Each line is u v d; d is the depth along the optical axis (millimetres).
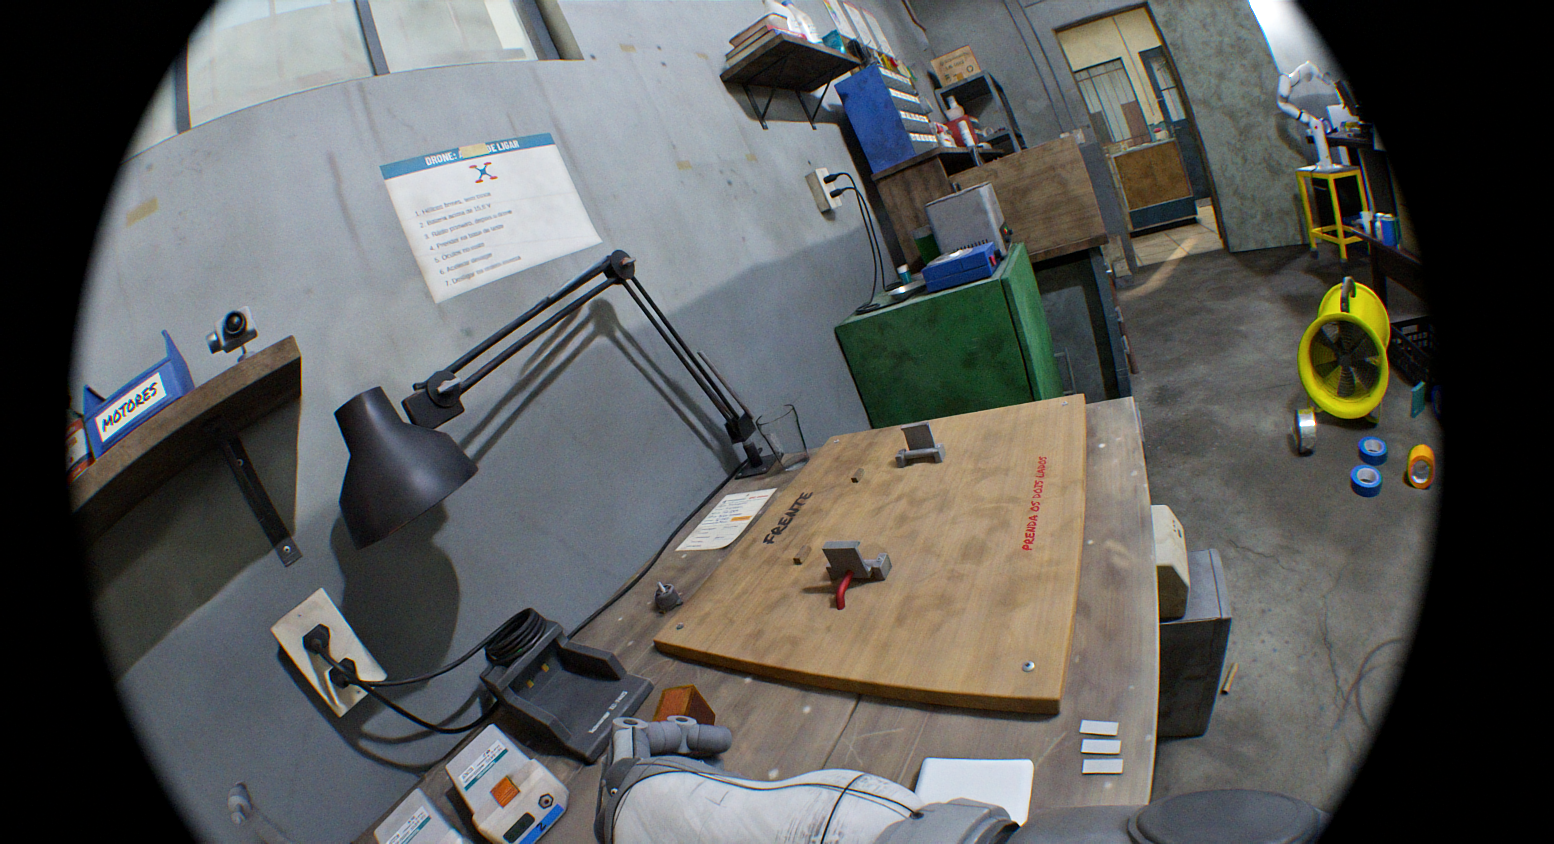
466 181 595
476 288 601
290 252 412
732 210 1034
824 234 1323
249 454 370
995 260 1065
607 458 730
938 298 1084
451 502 547
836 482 670
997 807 110
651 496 781
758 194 1117
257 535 366
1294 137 1909
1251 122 2144
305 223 425
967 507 485
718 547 683
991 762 245
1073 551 359
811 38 1196
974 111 3506
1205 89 2299
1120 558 345
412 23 1713
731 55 1044
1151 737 210
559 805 338
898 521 521
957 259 1048
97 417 165
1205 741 668
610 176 794
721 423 922
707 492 872
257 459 377
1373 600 567
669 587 601
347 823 356
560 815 336
